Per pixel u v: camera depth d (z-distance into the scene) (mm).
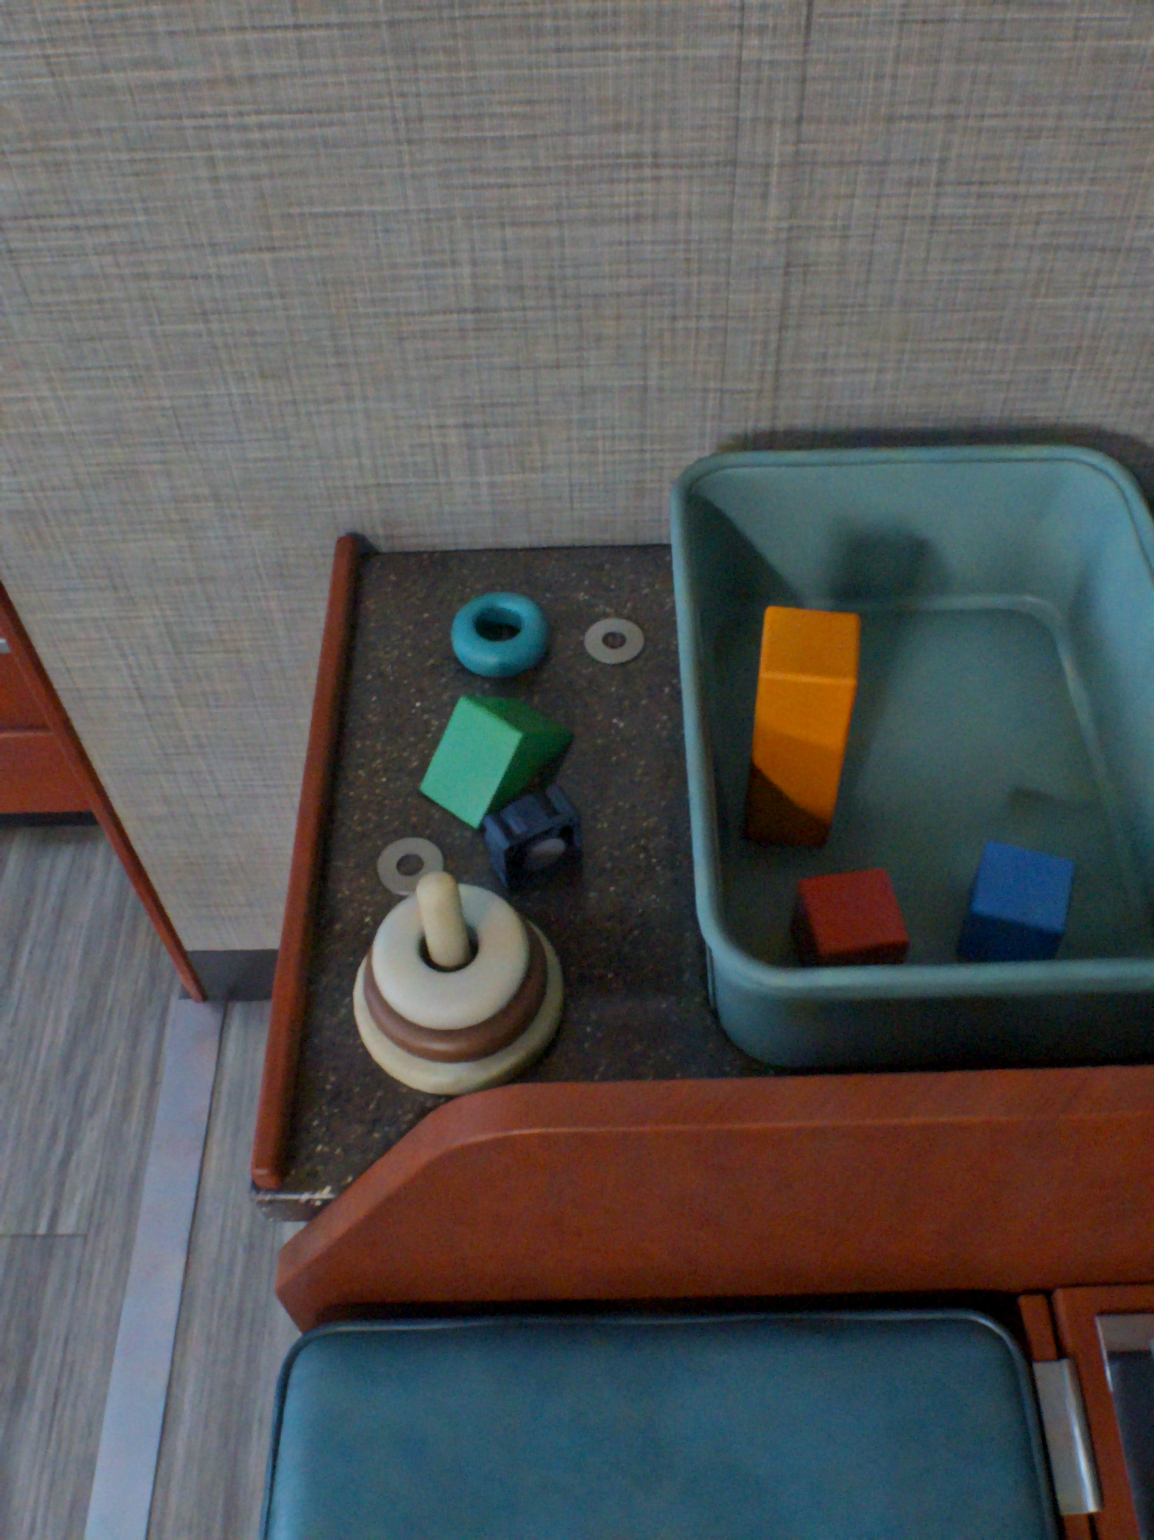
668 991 625
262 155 613
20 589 825
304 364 702
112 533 791
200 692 901
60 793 1215
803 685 572
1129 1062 597
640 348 697
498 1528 547
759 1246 565
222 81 586
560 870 664
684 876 662
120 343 690
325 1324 606
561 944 641
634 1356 588
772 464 692
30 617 844
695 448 748
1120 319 685
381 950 585
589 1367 584
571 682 737
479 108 598
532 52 579
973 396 722
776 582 746
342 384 712
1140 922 631
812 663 573
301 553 805
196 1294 1071
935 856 657
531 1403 575
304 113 599
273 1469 570
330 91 591
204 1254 1090
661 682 735
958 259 658
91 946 1263
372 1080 603
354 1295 612
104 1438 1006
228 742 942
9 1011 1225
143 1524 971
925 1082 477
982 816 670
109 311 676
